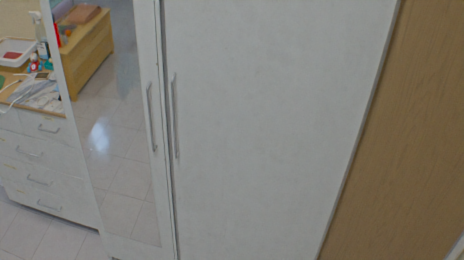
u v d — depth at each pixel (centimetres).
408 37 94.9
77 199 191.8
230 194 143.6
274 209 143.6
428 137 112.4
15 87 166.3
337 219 144.4
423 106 106.3
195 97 119.2
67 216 205.5
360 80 103.1
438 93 102.4
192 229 162.9
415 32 93.6
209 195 146.5
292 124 117.6
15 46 191.3
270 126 119.9
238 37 103.5
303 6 94.1
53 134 164.1
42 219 214.1
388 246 148.5
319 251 154.0
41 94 162.7
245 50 105.5
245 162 131.7
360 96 106.2
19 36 191.6
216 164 135.3
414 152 117.2
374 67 99.7
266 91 112.3
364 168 125.9
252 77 110.4
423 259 149.7
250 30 101.5
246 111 118.3
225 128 124.3
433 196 126.9
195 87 116.8
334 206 135.7
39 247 199.2
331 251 157.6
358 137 114.8
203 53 108.9
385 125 113.6
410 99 106.0
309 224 144.9
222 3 98.4
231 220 153.2
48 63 182.5
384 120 112.6
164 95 120.4
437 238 140.0
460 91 100.1
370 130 116.0
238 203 145.8
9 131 171.2
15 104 156.3
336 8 92.4
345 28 95.0
